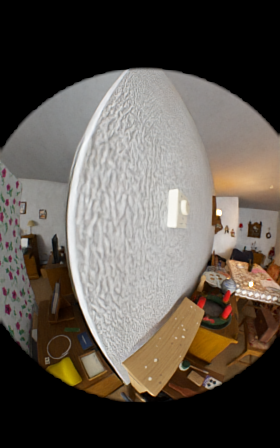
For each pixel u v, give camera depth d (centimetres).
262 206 196.1
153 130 14.2
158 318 27.4
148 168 14.9
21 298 25.7
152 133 14.1
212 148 81.2
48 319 28.0
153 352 16.4
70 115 36.8
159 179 17.5
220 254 256.2
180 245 29.6
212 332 31.4
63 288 125.5
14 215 31.0
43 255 177.5
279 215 160.7
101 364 17.9
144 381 8.0
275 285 48.6
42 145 57.8
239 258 165.3
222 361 32.5
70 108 29.2
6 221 22.7
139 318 18.6
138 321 18.5
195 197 39.2
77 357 17.5
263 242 226.9
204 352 31.4
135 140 11.6
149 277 19.0
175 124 21.5
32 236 139.6
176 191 19.1
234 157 79.5
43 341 16.3
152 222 17.5
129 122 9.8
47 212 177.5
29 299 34.8
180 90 22.6
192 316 31.2
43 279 144.3
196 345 36.8
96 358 20.0
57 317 31.7
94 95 24.8
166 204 20.4
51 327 26.4
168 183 20.2
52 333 23.4
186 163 29.0
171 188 21.5
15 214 32.2
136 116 10.3
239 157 74.7
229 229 232.8
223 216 245.6
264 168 64.3
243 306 100.5
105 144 8.6
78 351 20.7
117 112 7.8
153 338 20.9
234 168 102.0
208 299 57.4
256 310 77.9
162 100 14.5
